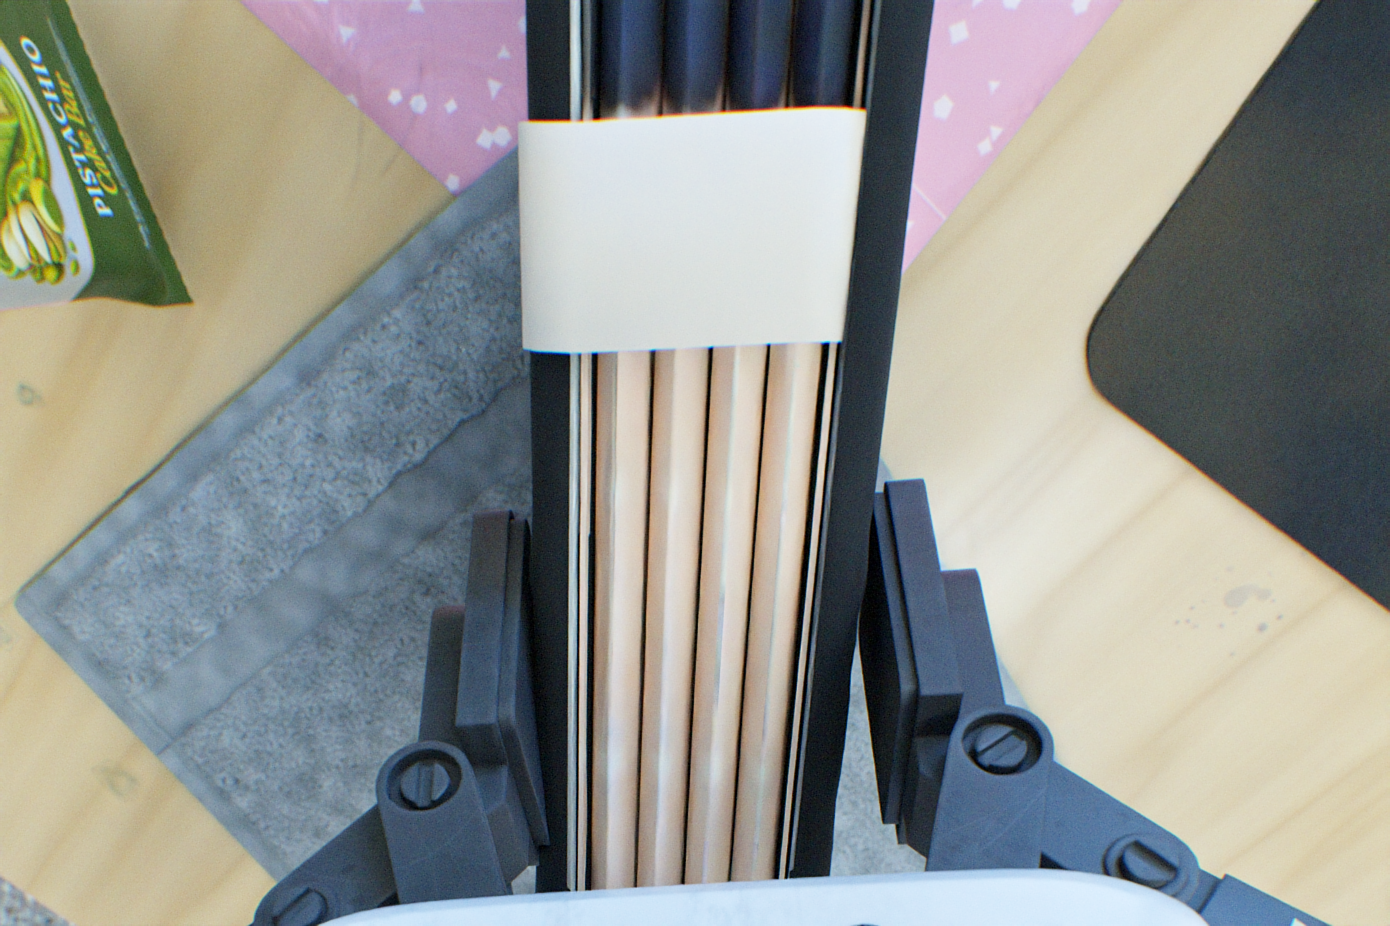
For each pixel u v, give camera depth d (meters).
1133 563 0.369
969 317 0.337
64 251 0.267
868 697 0.180
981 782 0.141
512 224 0.326
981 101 0.312
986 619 0.160
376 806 0.153
